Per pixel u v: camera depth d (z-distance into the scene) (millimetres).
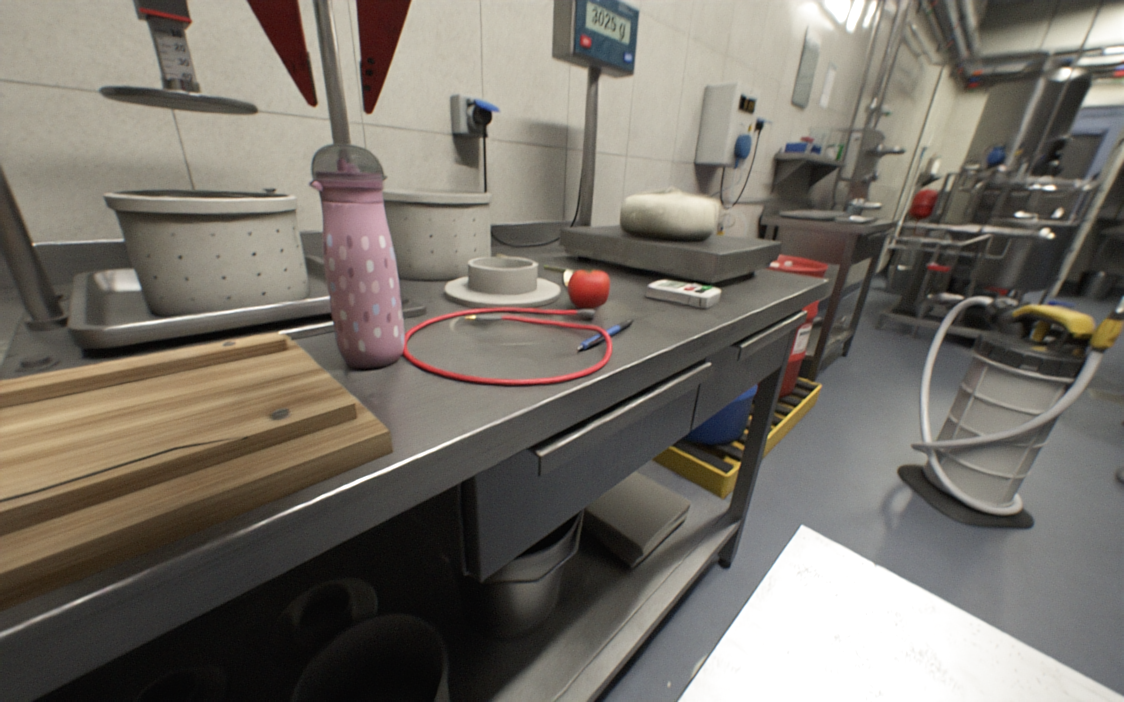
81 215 625
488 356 449
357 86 823
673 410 628
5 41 538
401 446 295
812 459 1780
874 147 2917
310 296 574
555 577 801
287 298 516
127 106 625
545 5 1055
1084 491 1669
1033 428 1320
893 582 337
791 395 2132
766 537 1368
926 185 6090
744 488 1132
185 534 215
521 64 1056
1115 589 1247
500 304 602
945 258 3696
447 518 426
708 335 564
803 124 2416
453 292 637
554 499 473
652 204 863
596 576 971
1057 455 1900
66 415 279
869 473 1710
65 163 600
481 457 329
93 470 214
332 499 250
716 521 1149
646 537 1003
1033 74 3450
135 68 620
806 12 2040
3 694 173
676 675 970
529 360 444
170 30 424
